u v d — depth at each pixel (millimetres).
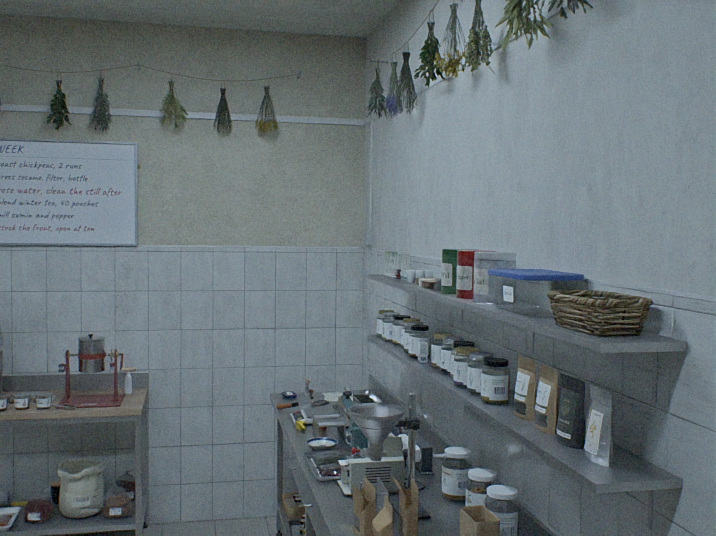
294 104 5021
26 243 4710
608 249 2100
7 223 4691
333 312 5155
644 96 1933
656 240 1881
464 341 2925
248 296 5030
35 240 4730
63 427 4834
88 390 4805
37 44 4676
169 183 4884
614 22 2072
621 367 2035
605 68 2117
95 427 4875
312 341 5136
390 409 2871
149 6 4432
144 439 4878
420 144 3859
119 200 4820
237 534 4837
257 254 5027
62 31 4701
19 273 4729
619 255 2045
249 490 5104
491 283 2538
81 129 4756
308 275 5105
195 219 4931
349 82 5088
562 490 2361
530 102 2591
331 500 2946
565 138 2345
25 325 4753
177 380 4965
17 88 4666
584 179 2230
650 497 1898
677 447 1798
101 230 4807
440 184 3543
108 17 4682
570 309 1905
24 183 4698
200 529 4908
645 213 1927
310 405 4353
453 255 2884
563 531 2354
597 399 1915
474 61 2782
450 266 2892
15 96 4666
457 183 3313
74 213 4768
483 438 3009
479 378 2606
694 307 1738
